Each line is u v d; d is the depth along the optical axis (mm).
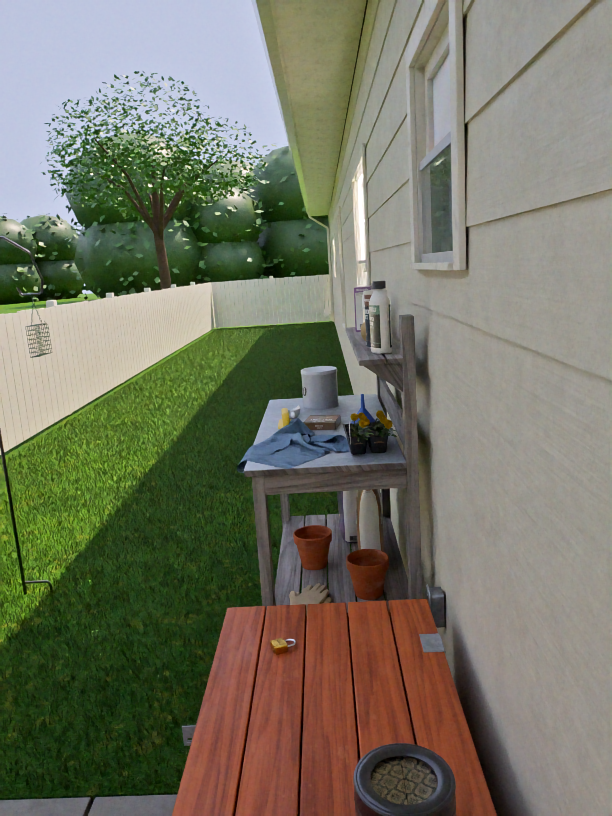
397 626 1732
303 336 14145
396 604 1843
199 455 5465
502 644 1283
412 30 1981
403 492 2957
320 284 17430
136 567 3405
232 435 6053
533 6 908
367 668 1562
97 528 4030
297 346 12562
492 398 1260
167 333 12344
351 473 2084
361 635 1701
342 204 7783
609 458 750
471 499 1492
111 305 9154
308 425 2527
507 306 1119
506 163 1080
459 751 1280
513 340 1089
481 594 1448
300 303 17548
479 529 1452
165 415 7116
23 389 6349
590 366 779
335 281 13649
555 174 859
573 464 858
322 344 12502
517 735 1220
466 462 1536
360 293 2801
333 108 5548
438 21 1570
